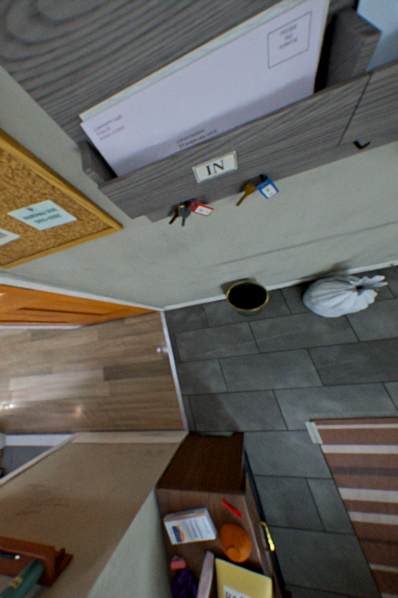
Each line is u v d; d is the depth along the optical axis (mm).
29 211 301
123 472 979
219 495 760
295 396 1157
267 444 1138
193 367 1388
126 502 789
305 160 293
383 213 516
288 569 978
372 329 1127
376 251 857
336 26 155
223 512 742
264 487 1091
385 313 1127
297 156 219
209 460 976
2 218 317
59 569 570
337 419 1065
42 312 1048
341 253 809
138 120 199
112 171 253
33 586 546
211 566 680
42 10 133
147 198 248
